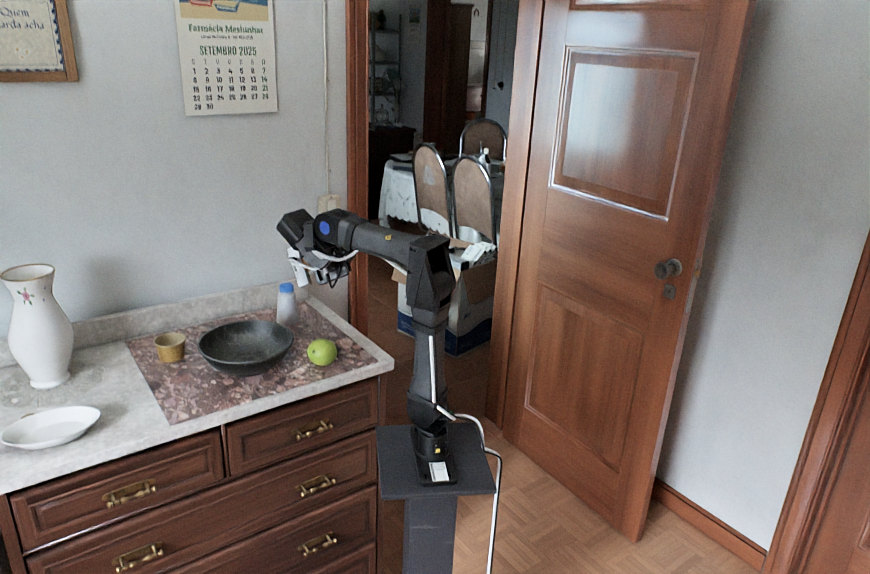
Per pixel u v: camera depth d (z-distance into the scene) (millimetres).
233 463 1393
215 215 1666
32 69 1318
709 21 1624
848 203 1680
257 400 1362
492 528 1389
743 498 2104
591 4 1938
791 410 1914
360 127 1817
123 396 1357
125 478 1254
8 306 1450
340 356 1551
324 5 1645
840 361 1754
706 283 2067
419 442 1282
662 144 1811
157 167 1541
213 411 1313
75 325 1514
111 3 1374
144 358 1506
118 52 1412
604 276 2078
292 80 1668
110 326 1563
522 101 2307
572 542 2184
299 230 1275
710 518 2219
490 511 2309
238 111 1603
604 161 1997
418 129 7658
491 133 4889
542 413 2488
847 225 1692
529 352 2470
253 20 1552
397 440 1350
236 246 1729
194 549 1407
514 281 2513
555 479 2476
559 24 2044
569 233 2175
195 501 1367
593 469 2286
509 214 2481
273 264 1814
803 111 1728
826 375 1788
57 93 1370
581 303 2195
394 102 7498
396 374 3192
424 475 1236
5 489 1103
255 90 1611
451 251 3434
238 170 1662
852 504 1899
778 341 1906
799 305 1835
